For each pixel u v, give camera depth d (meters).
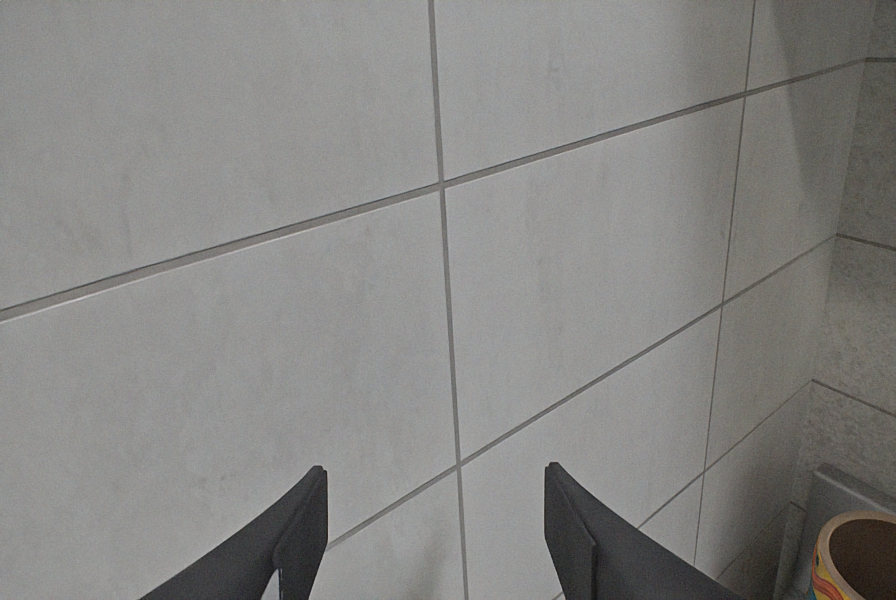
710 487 0.409
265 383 0.188
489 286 0.237
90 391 0.158
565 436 0.294
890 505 0.433
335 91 0.179
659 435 0.349
